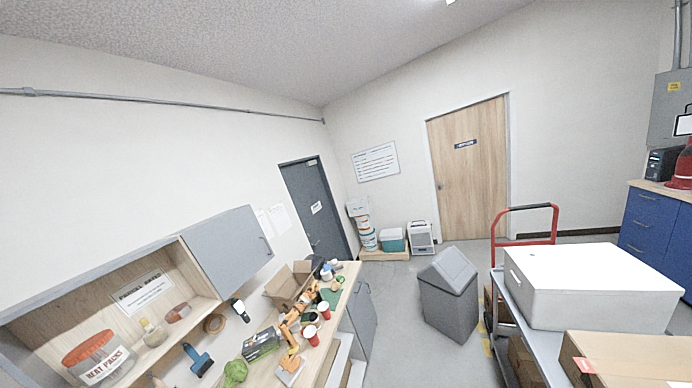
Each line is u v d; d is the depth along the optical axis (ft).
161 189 2.990
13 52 1.792
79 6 1.849
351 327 4.608
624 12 4.325
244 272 3.199
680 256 3.737
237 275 3.076
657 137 4.624
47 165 1.991
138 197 2.716
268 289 4.296
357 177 9.828
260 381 3.019
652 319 1.941
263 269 4.622
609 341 1.773
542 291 2.359
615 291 2.004
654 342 1.615
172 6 2.287
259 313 4.328
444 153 7.957
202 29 2.796
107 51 2.523
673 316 3.740
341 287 4.629
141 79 2.902
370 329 5.531
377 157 8.949
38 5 1.653
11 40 1.775
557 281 2.356
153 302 2.669
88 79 2.354
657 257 4.249
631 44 4.520
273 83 5.272
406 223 9.840
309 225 7.106
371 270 9.358
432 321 5.553
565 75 5.388
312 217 7.374
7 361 1.250
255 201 4.704
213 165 3.846
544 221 7.259
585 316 2.254
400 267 8.841
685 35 3.641
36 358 1.670
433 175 8.433
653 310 1.905
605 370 1.598
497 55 5.855
